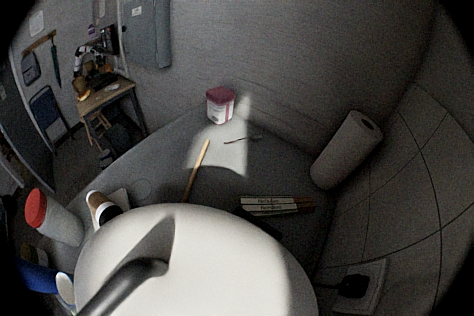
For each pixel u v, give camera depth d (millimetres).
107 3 556
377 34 187
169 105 868
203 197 361
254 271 93
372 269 114
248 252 104
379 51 210
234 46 429
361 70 270
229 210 349
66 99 1097
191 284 77
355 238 211
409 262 64
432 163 95
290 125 499
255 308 70
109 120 1646
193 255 94
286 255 116
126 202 286
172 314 55
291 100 443
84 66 1059
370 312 57
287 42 339
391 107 263
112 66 1121
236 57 452
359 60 259
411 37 121
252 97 518
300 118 461
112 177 344
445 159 68
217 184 392
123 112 1675
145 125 1370
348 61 279
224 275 87
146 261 60
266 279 89
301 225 341
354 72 285
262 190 397
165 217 116
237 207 202
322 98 381
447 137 68
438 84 87
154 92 886
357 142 282
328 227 340
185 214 125
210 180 396
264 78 448
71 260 149
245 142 509
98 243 80
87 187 300
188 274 82
